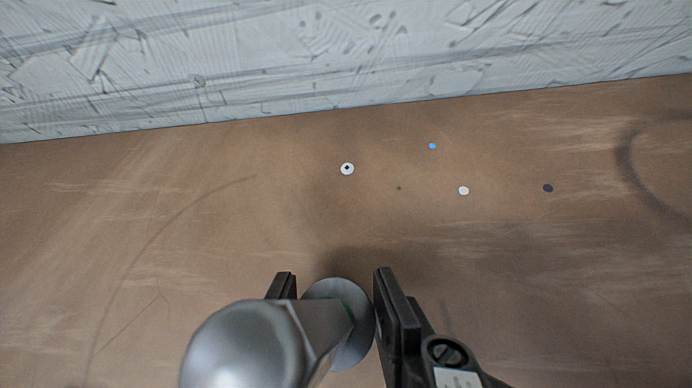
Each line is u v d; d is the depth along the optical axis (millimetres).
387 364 77
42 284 147
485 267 115
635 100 136
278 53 132
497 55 133
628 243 110
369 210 134
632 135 129
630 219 114
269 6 111
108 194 167
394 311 73
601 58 134
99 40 126
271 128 167
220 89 155
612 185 121
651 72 142
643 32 121
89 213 163
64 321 136
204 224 147
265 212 144
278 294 82
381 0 108
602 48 129
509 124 142
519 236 118
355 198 138
